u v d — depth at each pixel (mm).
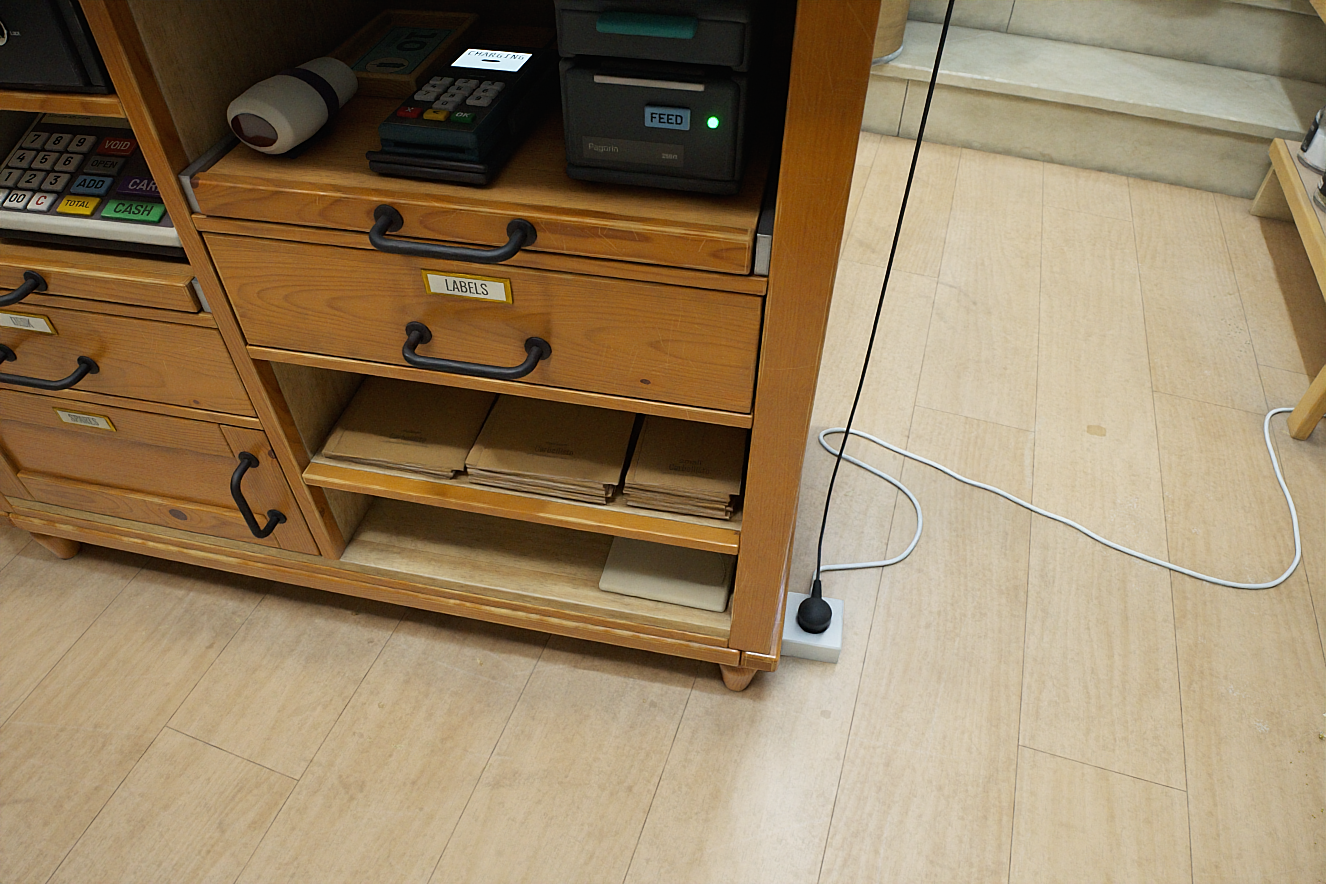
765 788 932
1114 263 1665
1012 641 1064
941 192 1851
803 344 613
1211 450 1302
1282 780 932
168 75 595
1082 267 1653
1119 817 906
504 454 833
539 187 612
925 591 1117
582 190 609
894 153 1977
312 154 649
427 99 627
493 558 960
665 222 572
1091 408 1367
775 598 838
